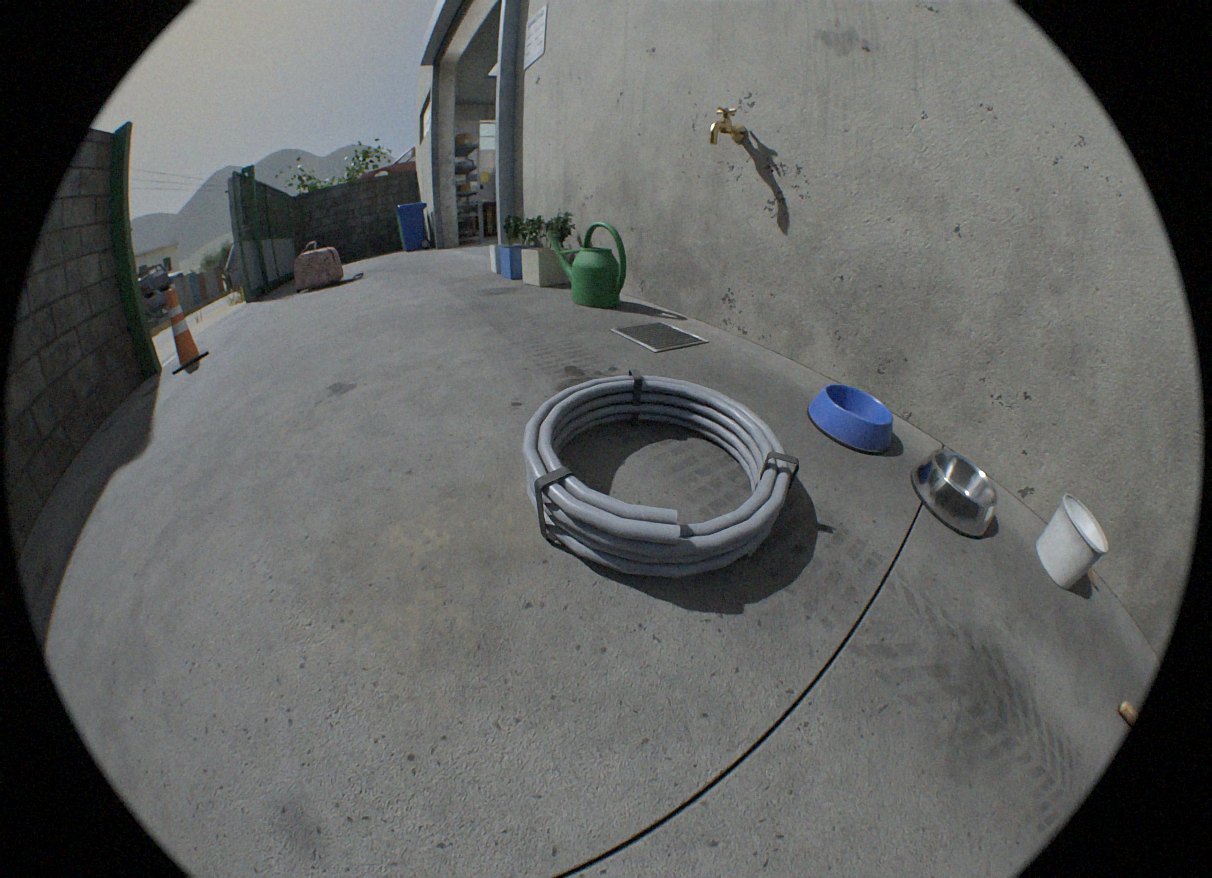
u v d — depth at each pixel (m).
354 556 0.321
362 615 0.266
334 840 0.087
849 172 0.517
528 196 1.820
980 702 0.149
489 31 2.581
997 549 0.305
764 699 0.222
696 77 0.679
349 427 0.530
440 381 0.676
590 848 0.130
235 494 0.364
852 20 0.249
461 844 0.120
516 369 0.724
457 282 1.701
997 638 0.198
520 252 1.620
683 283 1.101
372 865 0.082
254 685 0.169
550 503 0.328
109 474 0.300
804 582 0.317
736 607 0.300
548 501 0.330
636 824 0.146
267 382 0.709
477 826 0.135
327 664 0.216
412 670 0.233
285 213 3.932
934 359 0.523
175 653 0.141
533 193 1.757
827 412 0.551
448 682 0.230
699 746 0.196
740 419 0.453
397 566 0.320
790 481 0.369
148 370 0.949
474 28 2.007
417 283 1.796
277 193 3.499
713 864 0.112
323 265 2.213
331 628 0.246
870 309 0.622
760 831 0.129
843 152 0.501
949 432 0.529
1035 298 0.273
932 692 0.184
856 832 0.103
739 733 0.201
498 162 1.790
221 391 0.682
